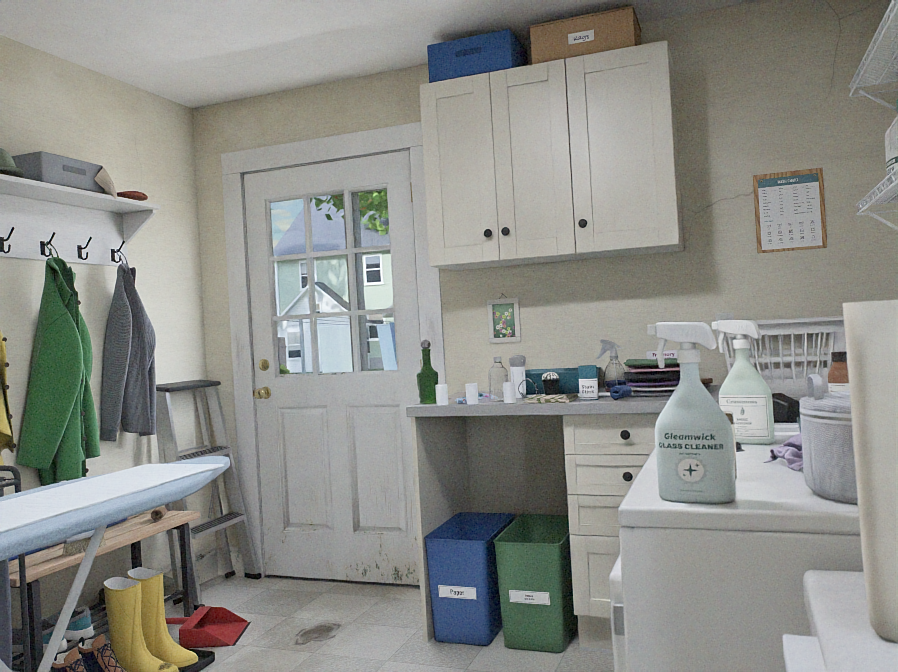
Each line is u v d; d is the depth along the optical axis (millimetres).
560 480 3331
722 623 1088
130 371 3307
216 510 3863
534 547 2780
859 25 2902
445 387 2879
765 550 1066
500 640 2915
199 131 3970
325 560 3746
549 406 2710
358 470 3678
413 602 3380
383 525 3636
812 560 1046
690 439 1127
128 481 1752
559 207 2989
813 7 2956
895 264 2872
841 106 2927
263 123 3833
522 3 2925
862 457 766
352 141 3640
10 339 2910
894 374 744
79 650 2618
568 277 3305
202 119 3962
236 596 3595
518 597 2810
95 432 3053
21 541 1289
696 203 3117
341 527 3712
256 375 3870
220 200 3930
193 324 3900
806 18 2965
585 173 2952
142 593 2835
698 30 3104
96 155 3359
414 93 3544
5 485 2363
